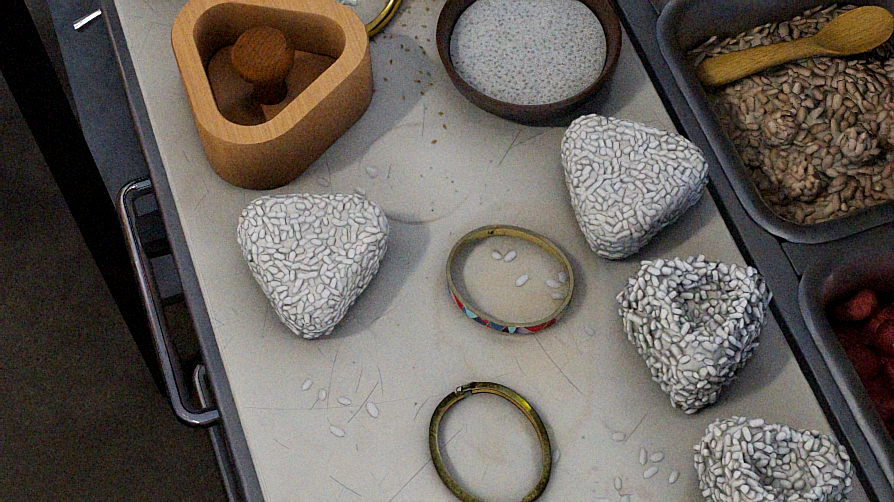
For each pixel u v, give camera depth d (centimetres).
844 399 67.7
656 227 69.2
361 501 64.9
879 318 73.8
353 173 73.5
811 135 77.9
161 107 75.8
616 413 66.8
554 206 72.4
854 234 72.3
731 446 61.4
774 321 69.1
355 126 75.0
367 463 65.8
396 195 72.9
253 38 71.4
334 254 67.4
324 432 66.6
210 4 73.5
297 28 74.5
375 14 78.6
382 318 69.4
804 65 80.5
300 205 68.6
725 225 71.8
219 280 70.6
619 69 76.5
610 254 69.8
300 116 70.0
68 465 163.1
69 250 176.9
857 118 78.7
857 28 80.8
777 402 67.0
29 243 177.5
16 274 175.4
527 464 65.7
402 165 73.7
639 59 77.0
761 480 61.5
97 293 173.9
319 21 73.6
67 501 161.0
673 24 78.6
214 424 87.0
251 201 69.7
